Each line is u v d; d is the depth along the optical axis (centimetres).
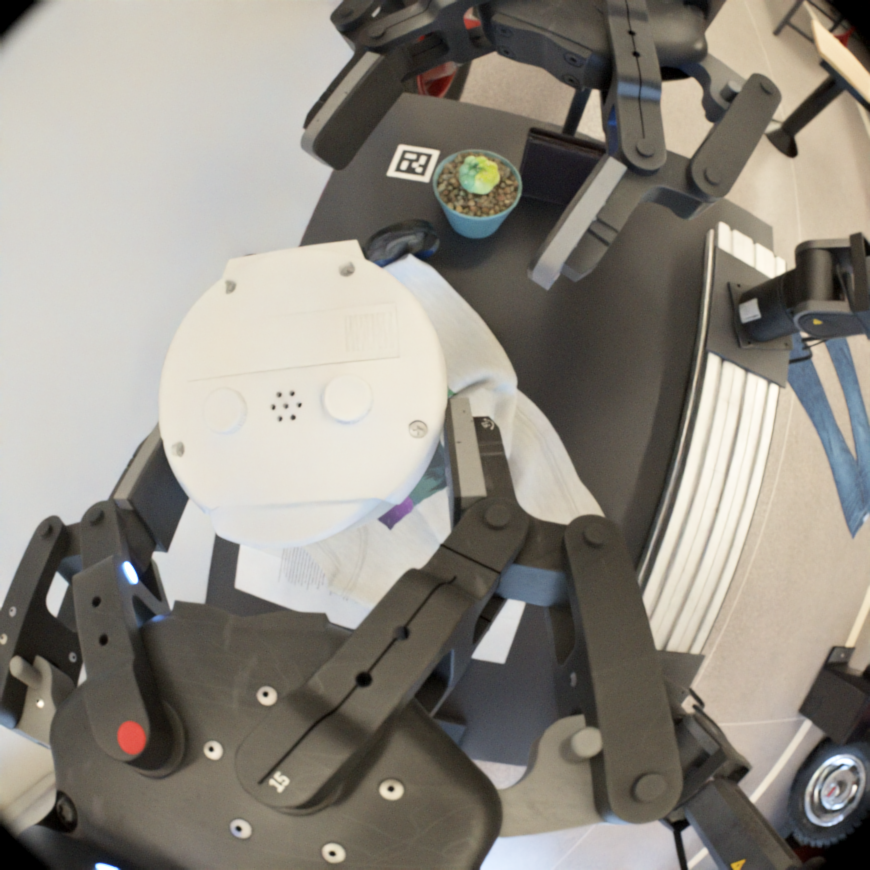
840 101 120.9
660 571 40.4
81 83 10.6
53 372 18.2
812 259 26.0
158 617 6.3
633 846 123.6
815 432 124.2
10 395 14.9
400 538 45.5
